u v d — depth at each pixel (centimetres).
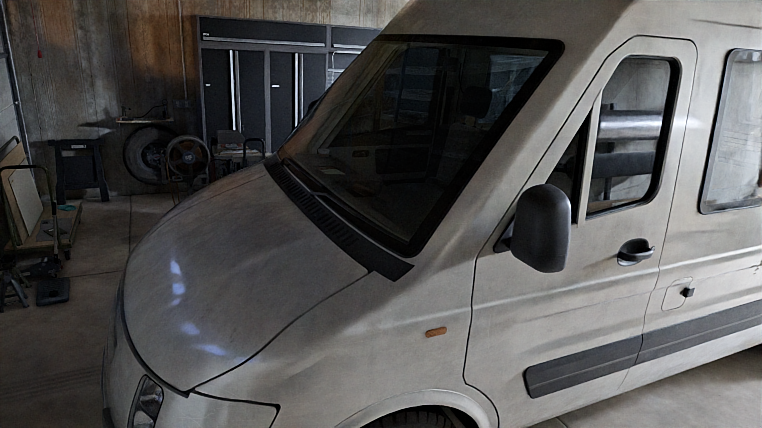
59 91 577.2
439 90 368.7
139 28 590.9
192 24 600.8
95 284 418.9
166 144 622.3
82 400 288.9
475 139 310.1
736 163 351.0
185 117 645.4
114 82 598.1
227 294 181.1
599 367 225.7
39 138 583.8
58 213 519.0
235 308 173.3
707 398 323.6
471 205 168.8
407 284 165.8
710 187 225.5
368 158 356.0
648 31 183.9
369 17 707.4
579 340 214.3
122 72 598.3
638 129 200.1
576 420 297.1
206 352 163.0
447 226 169.0
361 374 166.5
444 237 168.1
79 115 593.7
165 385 166.2
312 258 187.7
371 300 163.7
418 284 166.3
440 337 176.5
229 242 212.8
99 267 448.7
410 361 174.0
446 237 168.0
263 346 158.0
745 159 353.6
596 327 217.7
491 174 169.7
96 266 450.3
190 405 160.3
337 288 169.9
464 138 322.9
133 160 610.0
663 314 237.9
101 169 606.3
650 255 209.2
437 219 171.4
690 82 200.4
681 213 219.4
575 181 190.5
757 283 270.0
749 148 389.4
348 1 687.2
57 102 579.9
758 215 247.9
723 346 281.2
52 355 326.4
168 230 248.8
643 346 236.0
